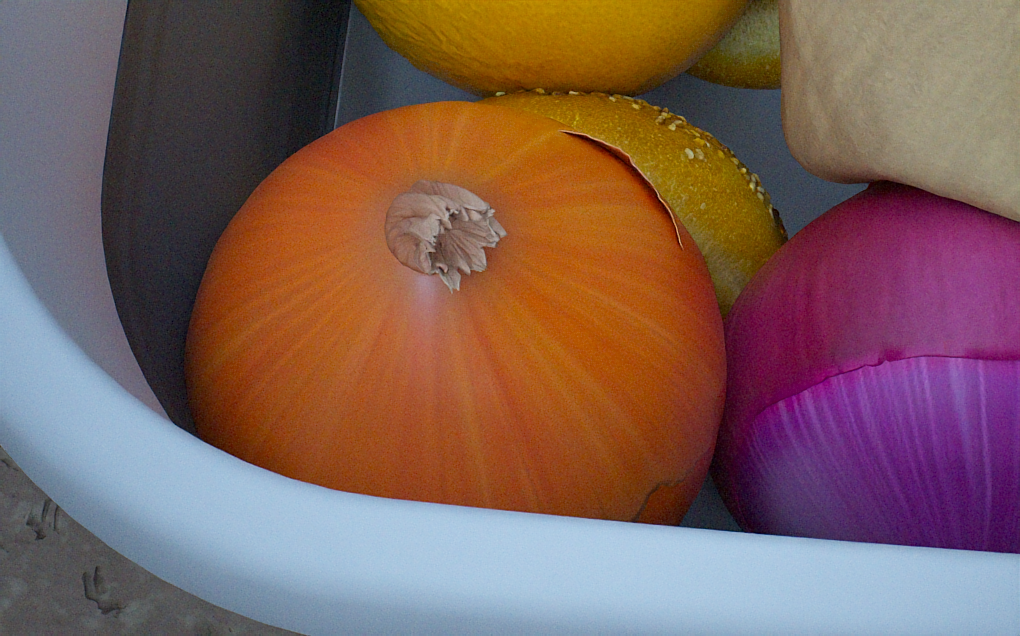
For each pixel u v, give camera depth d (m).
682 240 0.344
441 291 0.312
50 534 0.435
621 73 0.395
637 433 0.324
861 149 0.355
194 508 0.263
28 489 0.439
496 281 0.315
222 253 0.339
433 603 0.261
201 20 0.370
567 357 0.318
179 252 0.353
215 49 0.371
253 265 0.329
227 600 0.272
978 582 0.262
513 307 0.316
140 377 0.320
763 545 0.263
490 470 0.315
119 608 0.429
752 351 0.353
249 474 0.265
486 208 0.304
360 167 0.331
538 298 0.318
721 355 0.344
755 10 0.440
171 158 0.356
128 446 0.266
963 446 0.337
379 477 0.315
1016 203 0.345
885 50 0.349
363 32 0.445
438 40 0.393
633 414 0.324
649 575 0.261
